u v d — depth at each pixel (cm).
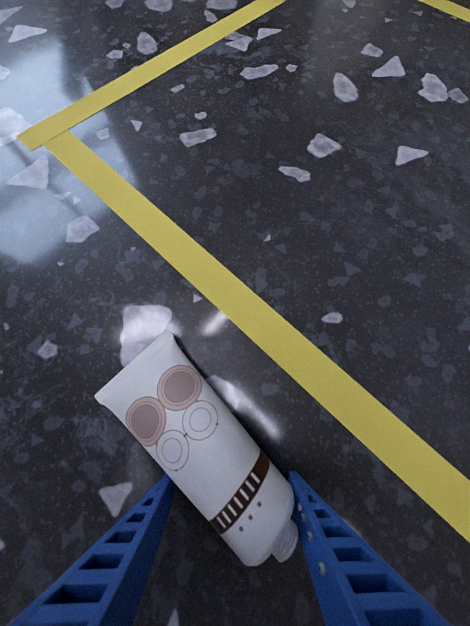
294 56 22.3
